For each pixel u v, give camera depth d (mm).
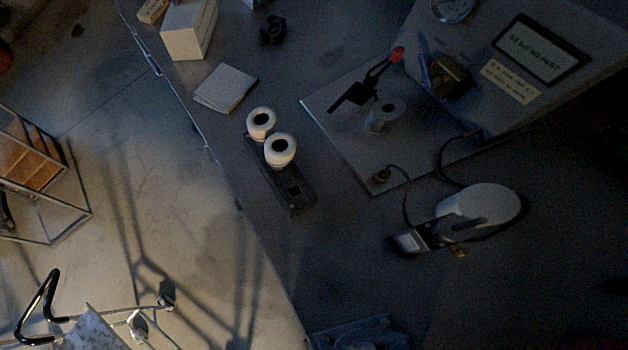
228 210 1608
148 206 1927
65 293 2229
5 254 2752
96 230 2152
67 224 2333
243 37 831
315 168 670
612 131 389
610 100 394
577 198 405
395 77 580
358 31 645
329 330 591
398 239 516
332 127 649
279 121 738
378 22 620
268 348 1367
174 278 1740
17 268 2613
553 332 401
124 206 2041
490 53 391
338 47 669
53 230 2416
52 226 2430
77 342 1016
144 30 1078
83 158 2351
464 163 501
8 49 3496
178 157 1850
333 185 641
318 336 602
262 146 694
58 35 2890
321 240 641
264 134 609
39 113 2820
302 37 726
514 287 436
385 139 580
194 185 1756
